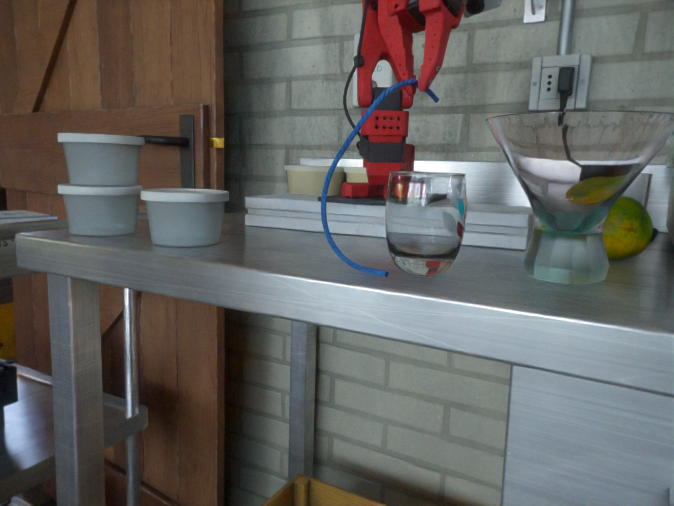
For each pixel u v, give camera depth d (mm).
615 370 328
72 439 649
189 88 1036
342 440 1160
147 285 519
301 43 1092
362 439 1134
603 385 352
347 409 1145
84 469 663
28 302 1551
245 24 1148
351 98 1049
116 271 538
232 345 1278
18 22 1404
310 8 1071
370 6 631
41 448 924
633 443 348
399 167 628
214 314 1063
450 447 1039
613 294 398
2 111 1516
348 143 451
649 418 342
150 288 517
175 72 1055
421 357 1046
